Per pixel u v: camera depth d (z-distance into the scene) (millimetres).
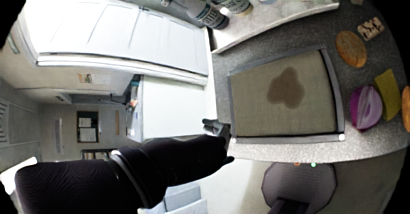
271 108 220
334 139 137
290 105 191
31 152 780
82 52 720
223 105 354
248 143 273
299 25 180
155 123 1268
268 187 799
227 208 1360
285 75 196
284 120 200
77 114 1995
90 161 67
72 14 549
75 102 1913
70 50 628
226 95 346
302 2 150
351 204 306
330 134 144
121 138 2645
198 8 258
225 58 348
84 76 973
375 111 58
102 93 1644
